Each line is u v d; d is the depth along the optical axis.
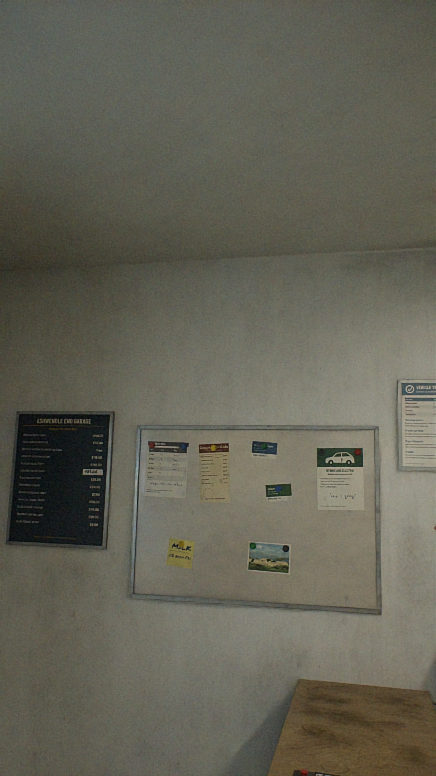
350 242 2.097
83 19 1.134
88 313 2.359
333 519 2.033
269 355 2.179
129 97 1.356
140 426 2.225
